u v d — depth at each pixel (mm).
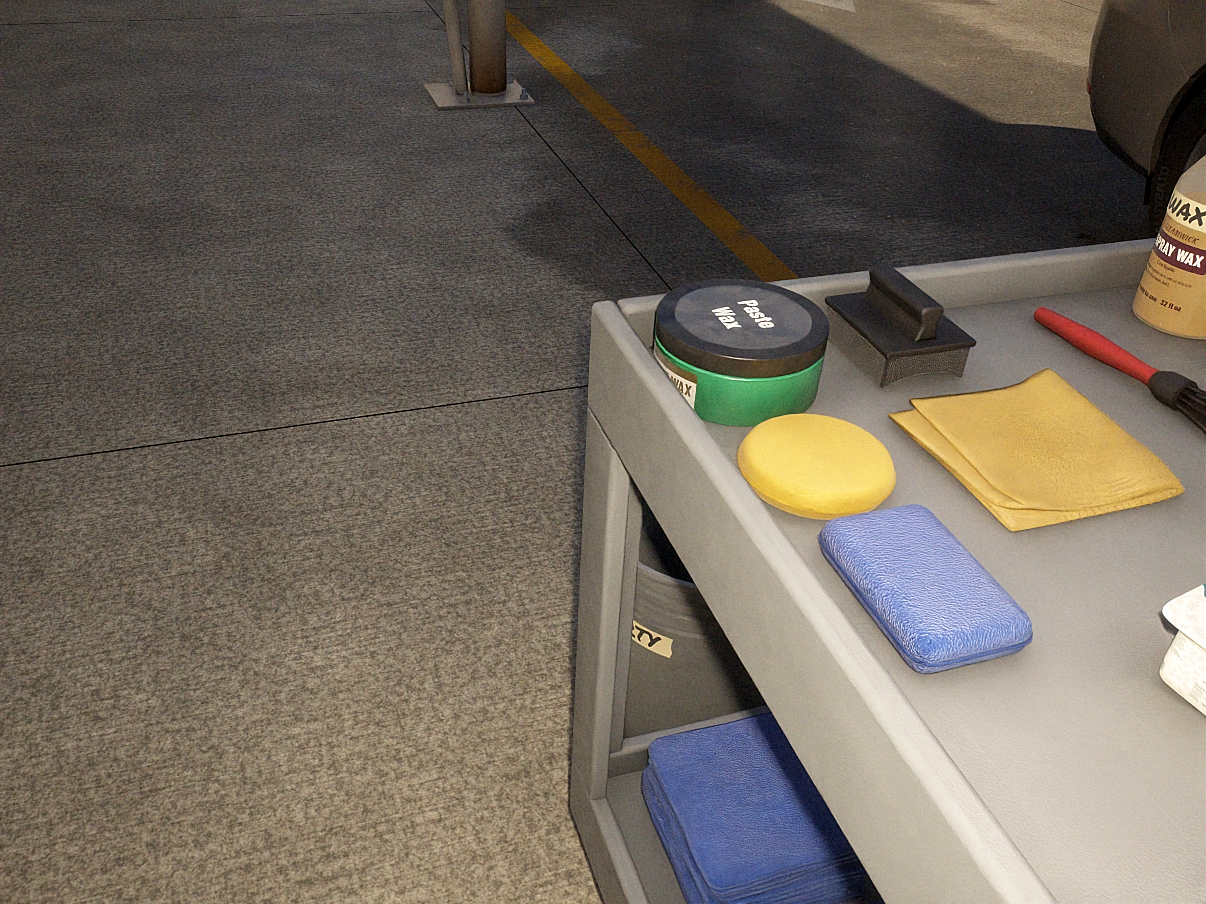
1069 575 676
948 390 861
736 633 685
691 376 795
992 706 582
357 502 1998
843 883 1087
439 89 4153
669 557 1627
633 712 1493
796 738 621
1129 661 615
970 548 695
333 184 3326
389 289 2738
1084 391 869
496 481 2070
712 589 714
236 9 5173
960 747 558
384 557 1872
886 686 537
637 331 890
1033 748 559
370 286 2748
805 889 1060
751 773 1117
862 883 1112
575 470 2111
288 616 1741
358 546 1894
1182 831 520
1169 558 694
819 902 1094
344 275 2795
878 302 892
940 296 974
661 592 1329
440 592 1803
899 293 859
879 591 618
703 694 1417
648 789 1161
